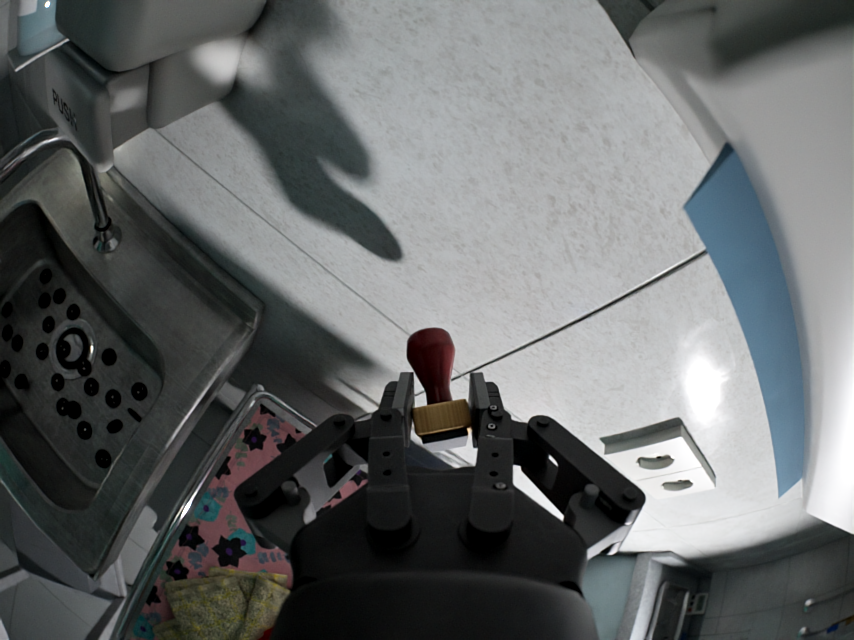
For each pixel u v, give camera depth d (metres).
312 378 0.418
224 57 0.122
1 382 0.188
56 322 0.284
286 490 0.093
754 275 0.058
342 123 0.157
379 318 0.268
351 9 0.108
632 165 0.118
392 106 0.142
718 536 0.371
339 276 0.249
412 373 0.172
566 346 0.211
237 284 0.314
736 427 0.190
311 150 0.176
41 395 0.240
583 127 0.117
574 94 0.108
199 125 0.186
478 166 0.150
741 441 0.198
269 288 0.303
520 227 0.165
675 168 0.109
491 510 0.078
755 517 0.282
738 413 0.180
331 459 0.135
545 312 0.198
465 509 0.088
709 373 0.172
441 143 0.148
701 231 0.057
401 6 0.103
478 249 0.186
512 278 0.191
